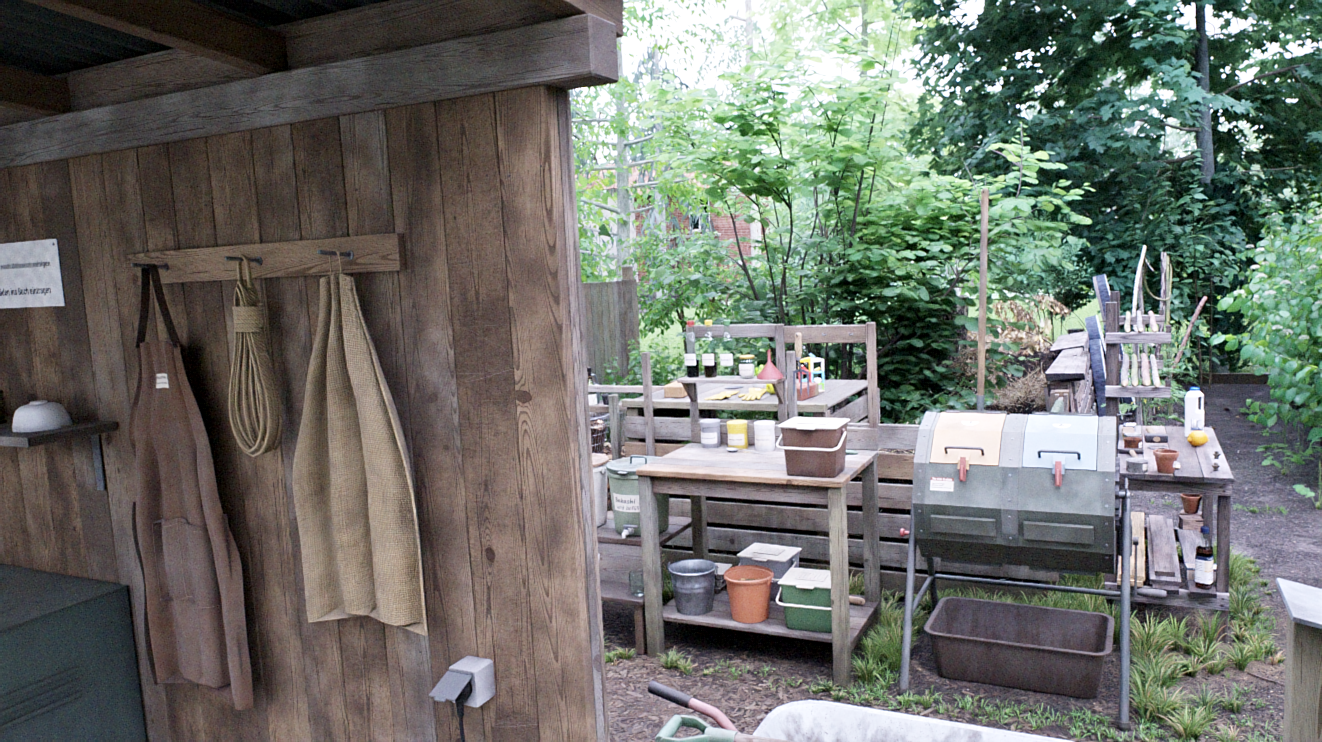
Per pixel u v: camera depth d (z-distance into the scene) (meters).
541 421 1.688
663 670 4.002
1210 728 3.302
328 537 1.893
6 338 2.380
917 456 3.644
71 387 2.285
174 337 1.999
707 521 5.049
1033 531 3.437
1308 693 1.882
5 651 2.023
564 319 1.650
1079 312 21.968
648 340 20.400
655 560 4.091
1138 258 10.258
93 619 2.198
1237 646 3.846
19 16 1.905
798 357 4.221
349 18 1.816
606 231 15.181
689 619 4.115
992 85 10.839
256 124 1.883
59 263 2.240
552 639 1.739
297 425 1.960
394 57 1.712
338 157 1.819
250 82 1.876
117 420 2.222
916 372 7.503
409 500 1.794
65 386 2.295
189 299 2.058
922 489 3.607
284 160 1.882
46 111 2.171
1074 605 4.276
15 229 2.307
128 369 2.180
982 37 11.156
